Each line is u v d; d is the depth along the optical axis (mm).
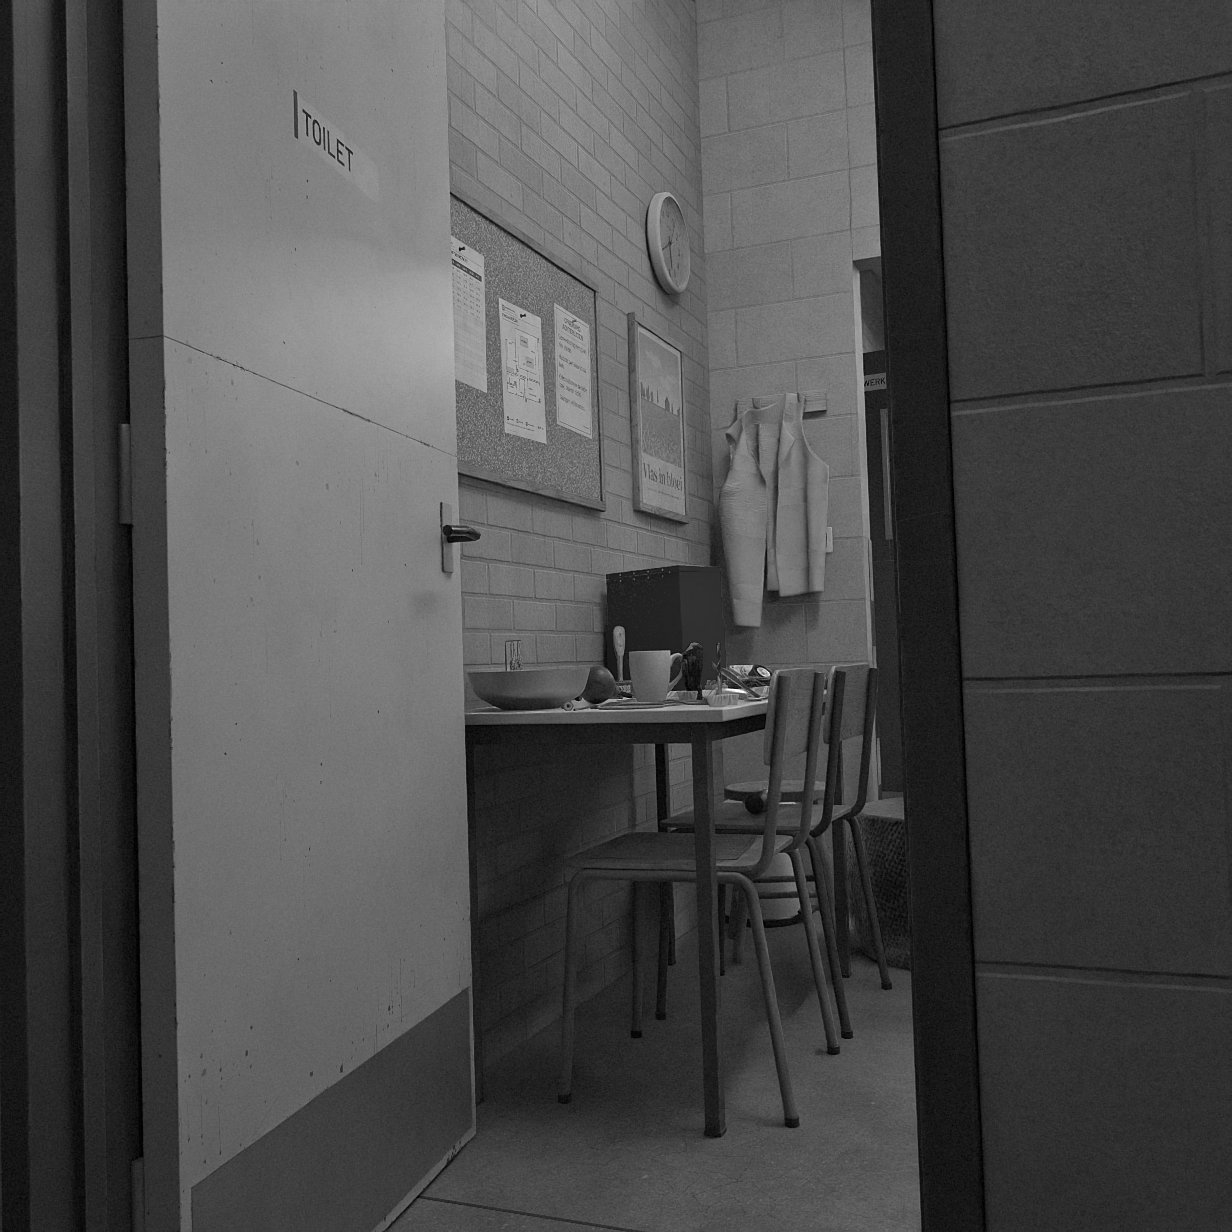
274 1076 1481
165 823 1307
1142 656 817
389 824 1821
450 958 2027
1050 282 844
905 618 866
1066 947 831
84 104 1285
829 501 3914
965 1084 843
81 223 1274
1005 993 846
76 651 1244
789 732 2321
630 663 2418
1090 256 835
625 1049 2567
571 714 2153
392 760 1841
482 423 2553
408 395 1954
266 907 1479
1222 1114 792
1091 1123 823
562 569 2926
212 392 1411
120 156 1346
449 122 2508
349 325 1761
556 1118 2190
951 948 849
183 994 1310
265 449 1521
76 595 1246
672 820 2827
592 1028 2723
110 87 1337
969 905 855
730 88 4073
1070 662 834
